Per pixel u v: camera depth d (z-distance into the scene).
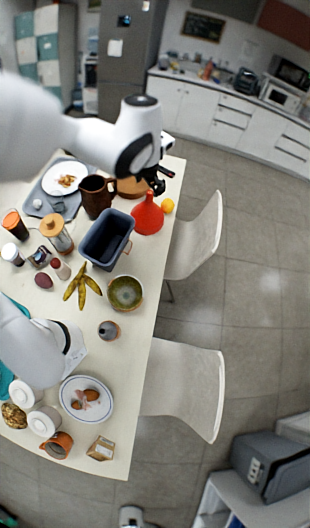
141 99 0.315
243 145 2.472
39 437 0.268
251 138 2.356
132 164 0.337
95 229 0.638
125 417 0.416
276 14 1.231
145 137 0.336
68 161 0.916
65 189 0.838
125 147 0.311
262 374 1.164
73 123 0.291
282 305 1.532
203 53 1.941
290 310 1.516
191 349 0.770
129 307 0.624
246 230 1.911
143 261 0.748
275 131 2.185
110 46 1.458
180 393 0.714
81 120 0.314
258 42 1.655
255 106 1.972
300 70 1.472
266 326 1.401
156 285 0.707
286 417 0.934
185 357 0.808
